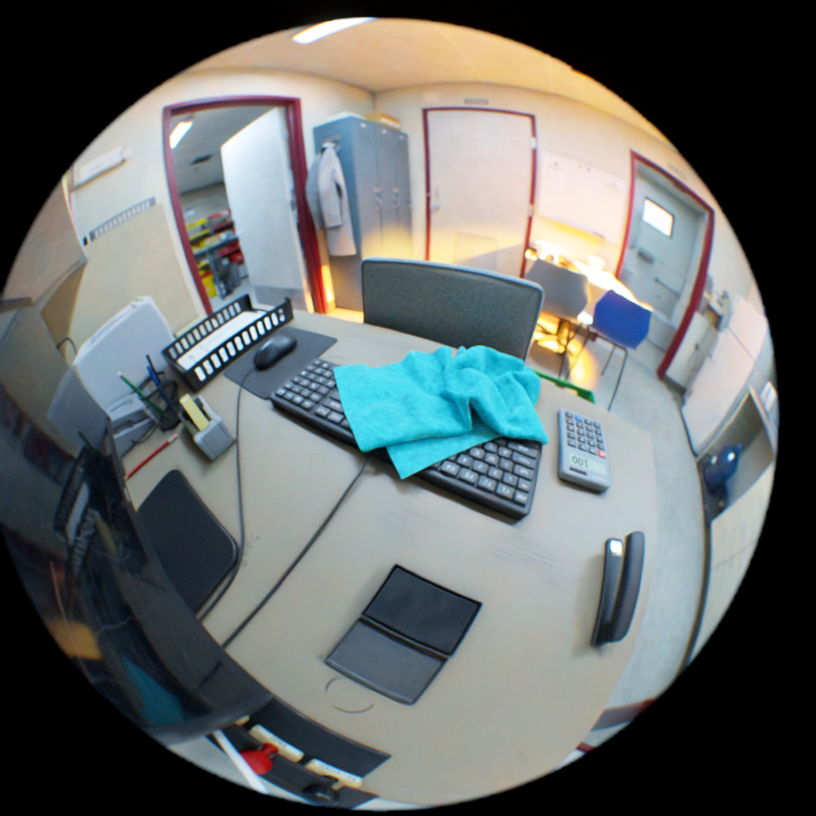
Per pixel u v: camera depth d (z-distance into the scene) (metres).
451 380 0.398
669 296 1.613
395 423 0.336
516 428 0.325
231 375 0.499
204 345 0.606
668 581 0.449
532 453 0.311
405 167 1.585
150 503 0.282
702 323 0.771
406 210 1.949
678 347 1.152
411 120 1.183
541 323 2.069
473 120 0.963
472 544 0.260
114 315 0.545
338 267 1.973
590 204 1.027
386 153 1.313
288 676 0.155
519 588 0.214
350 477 0.332
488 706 0.114
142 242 0.506
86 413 0.187
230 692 0.061
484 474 0.301
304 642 0.188
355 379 0.423
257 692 0.076
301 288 2.085
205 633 0.106
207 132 0.897
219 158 1.868
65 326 0.332
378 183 1.470
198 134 0.838
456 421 0.339
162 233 0.565
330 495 0.315
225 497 0.312
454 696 0.134
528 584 0.215
